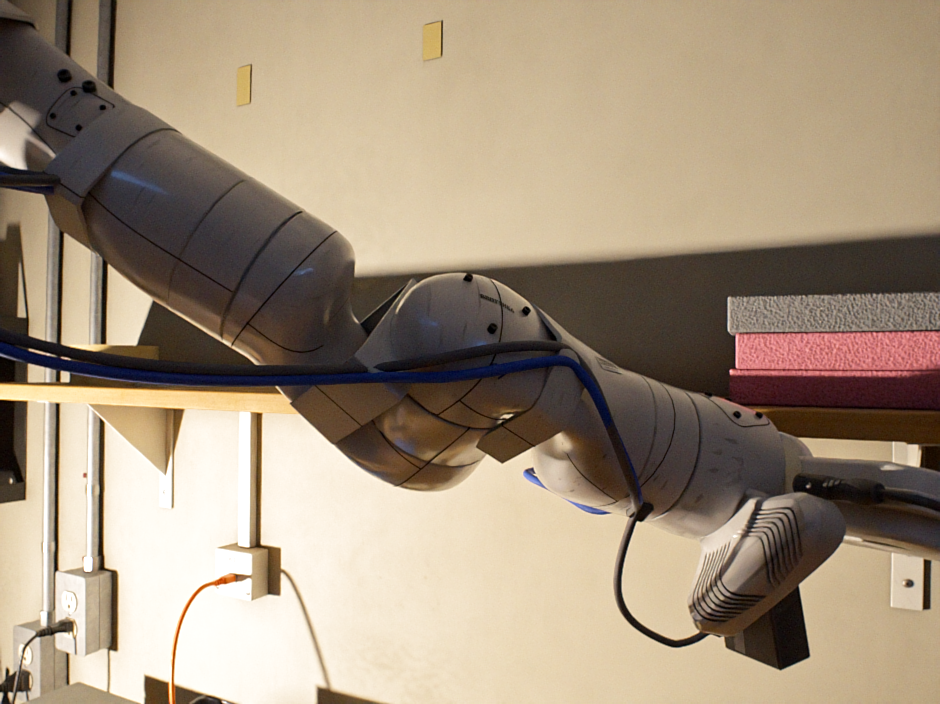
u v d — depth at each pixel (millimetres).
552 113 778
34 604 1184
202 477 1008
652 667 716
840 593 640
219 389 750
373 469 329
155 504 1051
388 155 875
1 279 1246
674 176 717
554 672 763
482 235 814
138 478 1069
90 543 1090
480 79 819
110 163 303
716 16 701
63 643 1071
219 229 299
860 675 631
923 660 609
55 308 1153
